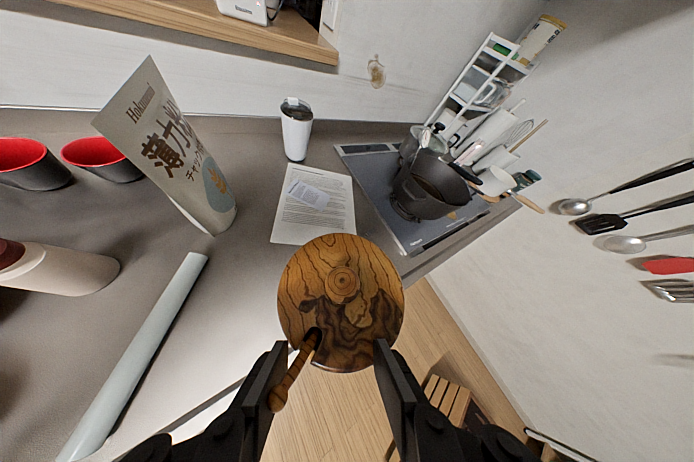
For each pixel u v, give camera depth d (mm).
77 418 174
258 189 392
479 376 1110
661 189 503
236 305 263
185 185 205
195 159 223
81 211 269
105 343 205
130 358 186
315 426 776
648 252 548
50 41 250
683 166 455
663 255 528
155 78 184
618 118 528
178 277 237
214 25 291
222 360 227
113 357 201
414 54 520
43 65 264
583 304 700
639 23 466
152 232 283
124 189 306
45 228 245
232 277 282
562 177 654
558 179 663
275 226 354
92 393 184
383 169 576
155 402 193
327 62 415
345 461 747
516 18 574
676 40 435
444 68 617
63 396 178
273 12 425
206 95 382
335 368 90
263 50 361
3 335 187
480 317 1099
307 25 460
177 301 228
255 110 454
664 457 633
